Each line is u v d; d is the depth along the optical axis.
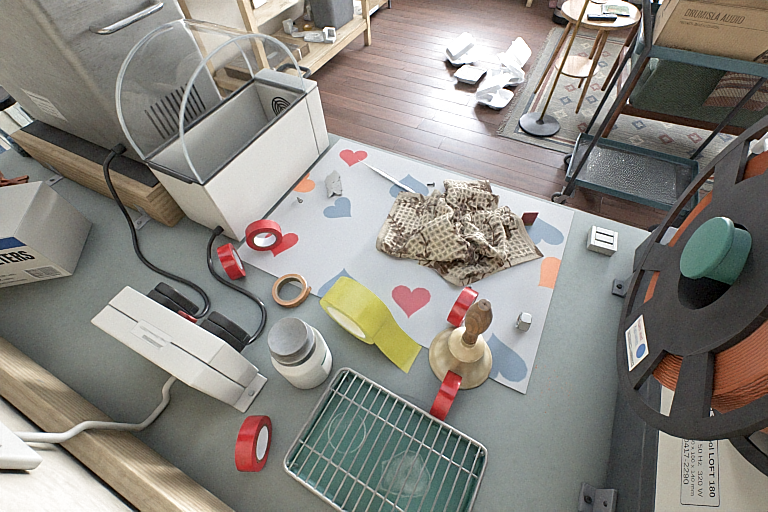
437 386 0.424
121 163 0.566
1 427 0.264
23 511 0.212
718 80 1.499
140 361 0.452
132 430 0.383
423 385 0.425
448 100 2.368
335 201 0.607
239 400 0.417
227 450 0.390
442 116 2.263
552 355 0.442
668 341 0.208
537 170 1.943
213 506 0.333
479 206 0.584
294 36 2.543
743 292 0.165
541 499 0.357
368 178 0.639
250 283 0.516
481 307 0.309
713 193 0.225
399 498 0.359
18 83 0.529
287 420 0.406
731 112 1.461
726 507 0.216
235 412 0.413
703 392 0.165
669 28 1.091
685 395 0.176
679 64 1.499
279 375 0.437
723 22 1.027
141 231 0.581
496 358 0.440
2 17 0.397
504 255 0.490
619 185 1.619
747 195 0.191
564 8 1.938
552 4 3.202
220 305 0.496
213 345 0.347
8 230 0.457
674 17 1.067
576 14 1.889
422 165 0.655
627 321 0.272
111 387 0.434
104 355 0.458
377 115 2.289
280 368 0.372
